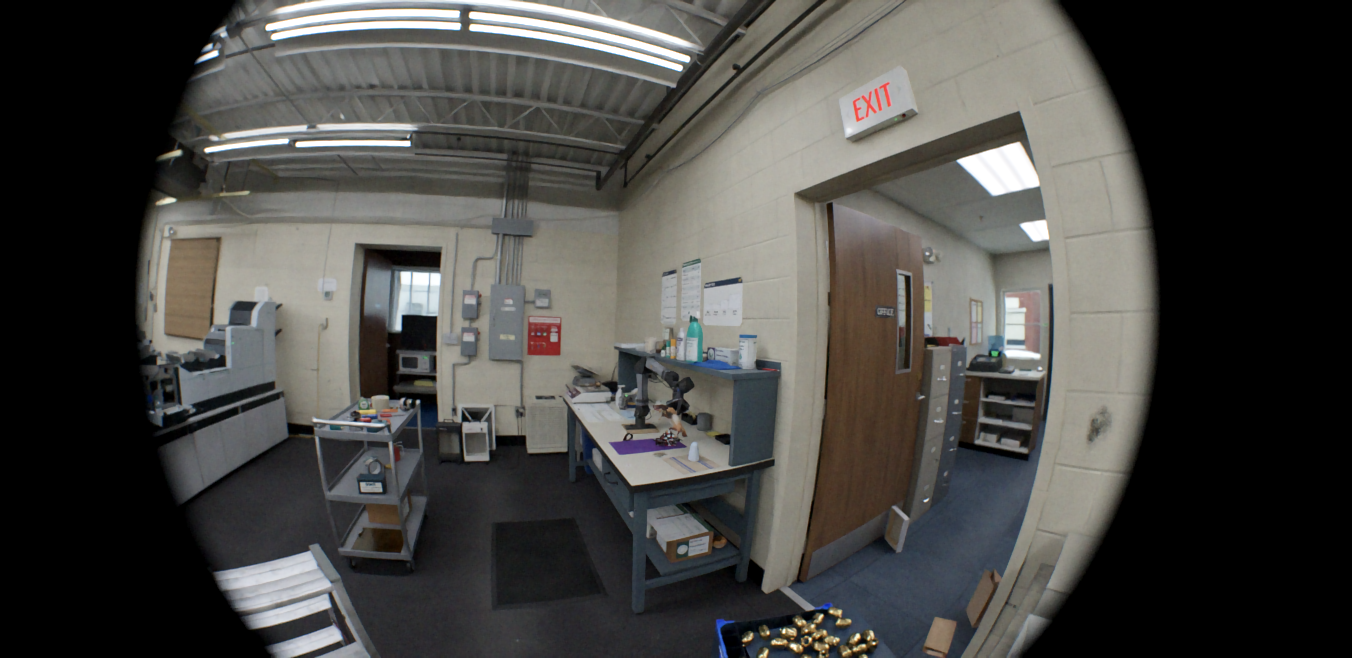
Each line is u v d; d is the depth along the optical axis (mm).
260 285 2638
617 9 1773
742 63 1956
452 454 3070
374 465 1691
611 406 2742
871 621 1121
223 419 1544
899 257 1886
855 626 905
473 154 3675
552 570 1679
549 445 3575
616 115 3087
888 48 1008
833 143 1350
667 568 1506
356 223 3152
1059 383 533
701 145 2463
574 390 2952
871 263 1746
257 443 1943
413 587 1287
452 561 1599
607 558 1863
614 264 4287
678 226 2783
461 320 3609
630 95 2805
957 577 1210
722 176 2201
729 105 2114
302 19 882
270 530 1200
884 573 1464
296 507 1561
